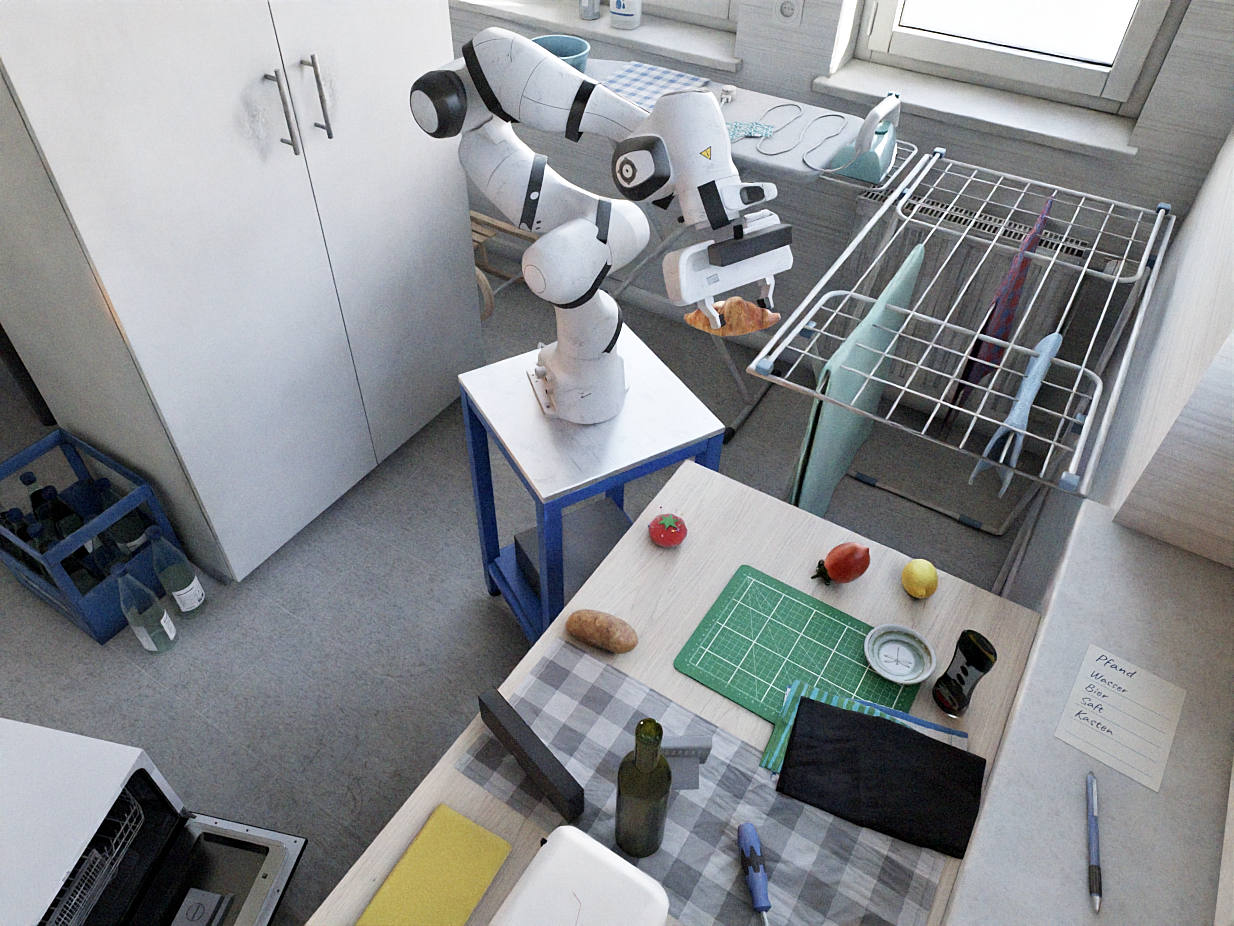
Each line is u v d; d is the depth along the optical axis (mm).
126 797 1668
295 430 2118
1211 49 1829
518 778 1083
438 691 2007
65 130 1396
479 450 1847
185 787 1837
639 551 1351
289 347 1995
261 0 1601
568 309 1453
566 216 1460
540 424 1629
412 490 2472
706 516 1406
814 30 2253
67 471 2517
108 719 1950
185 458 1862
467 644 2100
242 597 2196
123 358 1702
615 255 1426
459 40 2906
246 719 1952
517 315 3103
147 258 1606
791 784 1070
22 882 1369
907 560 1342
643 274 3061
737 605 1275
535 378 1714
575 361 1553
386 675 2037
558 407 1627
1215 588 1084
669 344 2985
